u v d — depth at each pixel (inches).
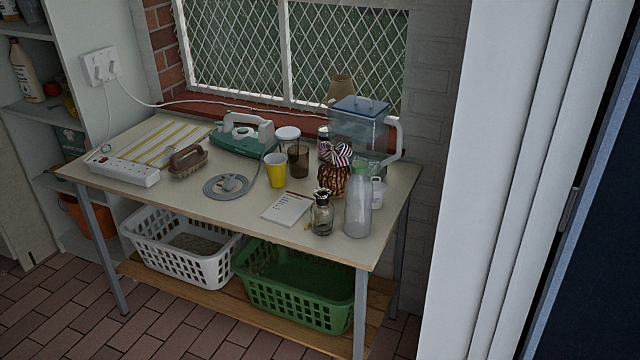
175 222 84.48
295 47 212.93
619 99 26.89
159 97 77.25
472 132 34.55
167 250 65.58
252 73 183.64
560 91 29.75
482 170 35.76
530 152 32.62
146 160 62.76
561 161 32.00
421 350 49.44
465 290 42.60
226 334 74.49
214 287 68.95
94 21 64.90
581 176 62.59
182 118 75.64
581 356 37.62
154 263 74.33
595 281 33.60
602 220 31.04
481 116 33.63
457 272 41.93
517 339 41.86
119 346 72.93
